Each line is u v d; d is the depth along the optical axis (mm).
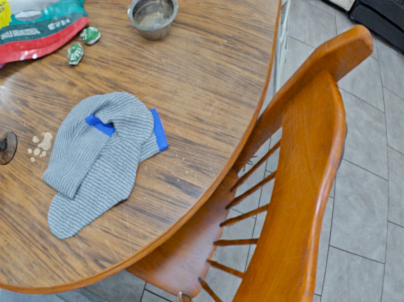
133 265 653
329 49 284
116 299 1008
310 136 307
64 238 379
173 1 514
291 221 279
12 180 408
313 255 221
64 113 462
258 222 1157
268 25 567
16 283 344
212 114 473
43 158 428
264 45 542
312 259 219
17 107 465
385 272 1067
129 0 581
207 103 480
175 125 462
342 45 266
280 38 972
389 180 1255
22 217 386
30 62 508
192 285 643
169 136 454
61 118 458
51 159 424
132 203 409
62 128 438
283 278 237
